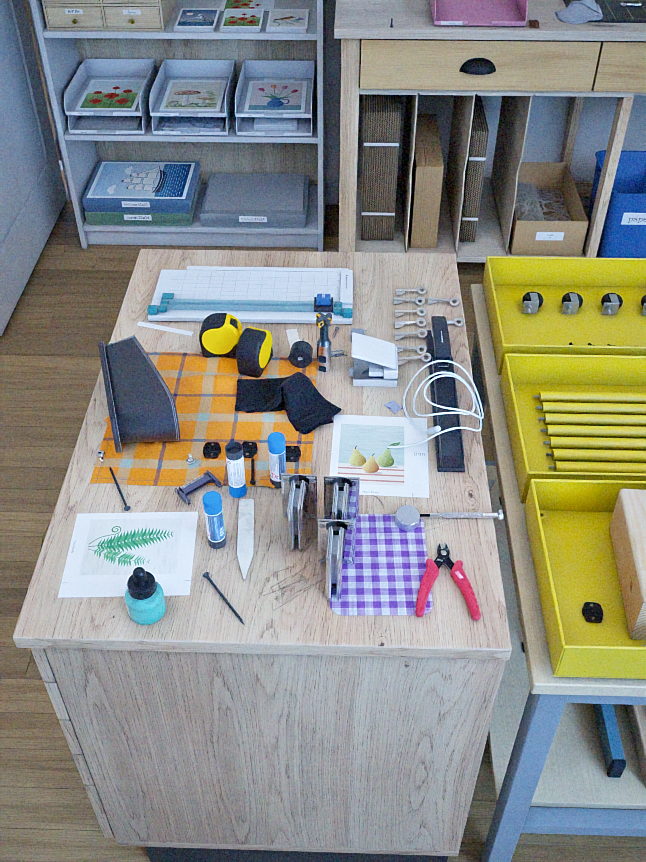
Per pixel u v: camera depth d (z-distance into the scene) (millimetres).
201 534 1304
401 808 1509
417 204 2975
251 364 1532
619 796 1594
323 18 2834
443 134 3396
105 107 3048
